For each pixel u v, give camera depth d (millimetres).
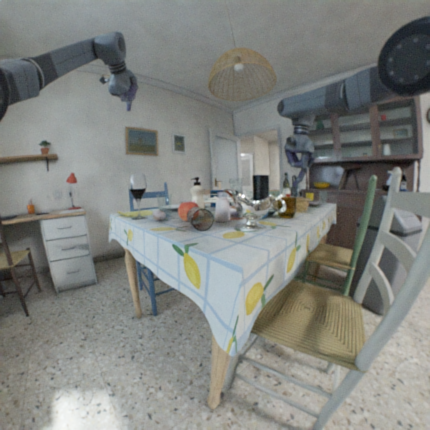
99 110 1865
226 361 380
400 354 381
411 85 98
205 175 3008
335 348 281
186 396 517
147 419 415
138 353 766
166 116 2430
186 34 1296
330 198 1742
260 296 295
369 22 657
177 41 1402
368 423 228
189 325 990
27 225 1498
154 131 2334
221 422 390
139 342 848
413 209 216
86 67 1625
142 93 2154
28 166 1496
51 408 391
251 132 3023
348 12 658
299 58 1415
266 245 326
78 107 1710
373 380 346
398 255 243
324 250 922
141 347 810
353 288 893
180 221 654
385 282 268
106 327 957
